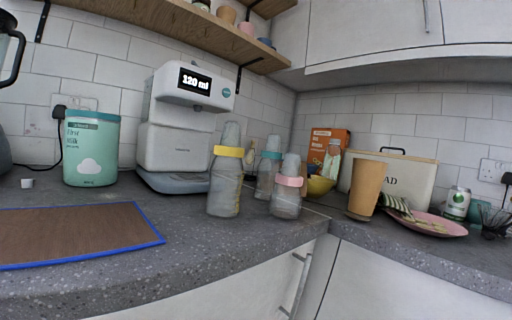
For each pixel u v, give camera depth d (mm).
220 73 824
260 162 1086
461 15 329
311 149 1001
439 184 608
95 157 362
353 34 613
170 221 282
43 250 144
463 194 383
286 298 428
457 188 400
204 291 256
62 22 424
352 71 742
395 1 477
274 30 942
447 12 358
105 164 384
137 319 195
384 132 790
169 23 559
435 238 309
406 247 277
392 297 309
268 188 572
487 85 448
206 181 469
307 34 779
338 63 673
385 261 332
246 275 310
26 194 255
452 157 571
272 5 805
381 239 313
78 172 346
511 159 395
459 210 388
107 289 136
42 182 331
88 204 276
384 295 322
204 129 550
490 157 458
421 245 277
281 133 1159
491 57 296
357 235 350
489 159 461
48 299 105
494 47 279
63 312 112
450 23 360
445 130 590
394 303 304
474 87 488
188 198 409
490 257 212
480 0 272
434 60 463
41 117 452
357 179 446
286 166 569
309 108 1117
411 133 698
